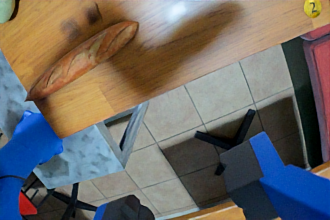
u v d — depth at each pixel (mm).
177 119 1326
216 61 410
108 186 1636
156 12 380
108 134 704
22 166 492
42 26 404
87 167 725
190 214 635
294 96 1195
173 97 1265
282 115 1255
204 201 1626
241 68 1157
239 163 52
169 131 1367
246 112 1267
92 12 387
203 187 1557
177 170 1502
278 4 351
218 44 396
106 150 683
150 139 1405
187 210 1686
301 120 1238
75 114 488
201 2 365
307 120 1121
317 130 1006
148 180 1567
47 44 420
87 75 444
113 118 1197
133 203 71
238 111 1269
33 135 572
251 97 1224
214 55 405
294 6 348
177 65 420
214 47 399
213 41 394
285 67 1127
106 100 466
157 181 1564
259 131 1316
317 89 733
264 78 1167
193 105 1277
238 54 400
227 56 404
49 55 431
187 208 1675
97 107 475
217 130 1336
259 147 52
